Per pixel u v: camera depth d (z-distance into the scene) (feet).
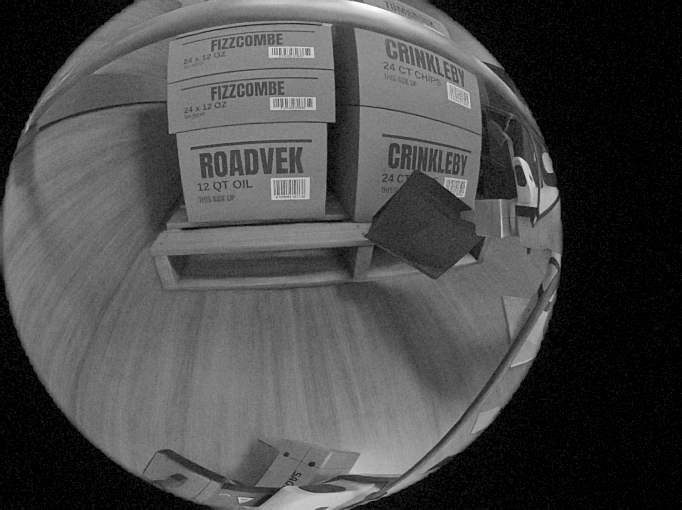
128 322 1.651
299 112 1.736
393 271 2.099
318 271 2.159
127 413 0.932
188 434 0.921
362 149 1.789
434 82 1.460
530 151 1.774
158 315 1.758
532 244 0.574
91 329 1.436
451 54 0.487
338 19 0.488
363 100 1.589
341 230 1.996
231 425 1.022
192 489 0.180
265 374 1.355
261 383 1.296
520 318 1.230
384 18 0.442
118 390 1.075
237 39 1.388
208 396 1.189
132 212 2.423
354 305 1.849
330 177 2.731
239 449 0.877
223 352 1.499
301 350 1.514
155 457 0.228
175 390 1.193
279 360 1.449
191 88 1.588
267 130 1.805
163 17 0.401
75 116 1.137
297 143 1.862
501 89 0.496
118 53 0.461
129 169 2.297
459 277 1.997
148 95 2.402
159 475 0.186
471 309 1.601
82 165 1.422
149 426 0.900
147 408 1.021
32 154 0.693
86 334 1.343
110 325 1.588
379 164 1.854
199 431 0.956
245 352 1.505
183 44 1.355
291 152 1.896
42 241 0.956
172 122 1.720
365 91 1.551
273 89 1.637
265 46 1.439
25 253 0.733
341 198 2.393
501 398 0.636
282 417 1.083
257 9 0.449
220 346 1.542
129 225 2.353
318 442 0.917
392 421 0.956
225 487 0.225
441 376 1.142
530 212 0.537
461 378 1.061
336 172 2.475
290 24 1.324
